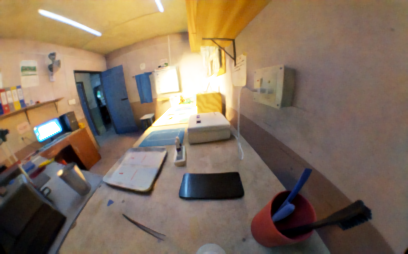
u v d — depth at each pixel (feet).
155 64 6.622
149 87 7.188
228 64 1.714
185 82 7.544
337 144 0.233
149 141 1.476
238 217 0.449
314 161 0.368
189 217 0.477
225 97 2.268
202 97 2.125
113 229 0.278
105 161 3.958
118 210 0.425
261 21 0.574
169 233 0.361
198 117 1.610
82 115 3.828
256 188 0.634
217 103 2.215
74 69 2.732
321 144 0.332
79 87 5.046
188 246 0.296
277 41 0.515
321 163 0.317
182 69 7.095
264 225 0.249
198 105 2.187
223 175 0.786
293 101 0.533
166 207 0.537
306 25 0.243
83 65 3.377
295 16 0.272
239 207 0.516
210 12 0.609
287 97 0.528
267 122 0.878
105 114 11.299
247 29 0.825
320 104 0.330
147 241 0.285
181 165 0.979
